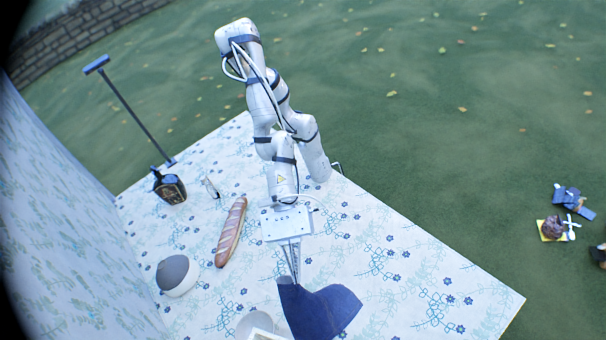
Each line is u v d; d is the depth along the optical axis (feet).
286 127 3.870
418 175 7.448
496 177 6.992
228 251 3.894
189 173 5.251
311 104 10.344
